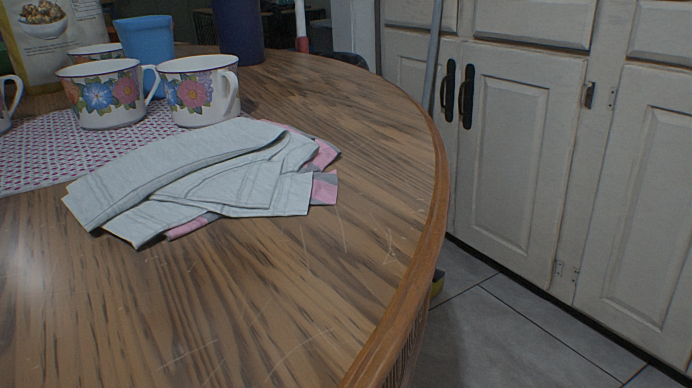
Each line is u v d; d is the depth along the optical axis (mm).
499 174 1249
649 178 910
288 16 3414
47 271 268
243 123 406
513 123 1160
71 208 329
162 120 517
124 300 240
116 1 3533
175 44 2260
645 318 1005
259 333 214
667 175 879
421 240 277
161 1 3704
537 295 1343
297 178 344
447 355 1162
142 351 207
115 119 488
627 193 959
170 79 452
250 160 351
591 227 1053
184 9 3819
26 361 205
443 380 1094
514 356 1146
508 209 1257
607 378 1069
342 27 1527
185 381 191
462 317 1281
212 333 216
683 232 884
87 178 347
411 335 303
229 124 407
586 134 1020
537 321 1249
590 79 976
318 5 3007
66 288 252
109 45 680
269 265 262
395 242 276
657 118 866
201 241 289
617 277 1032
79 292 248
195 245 285
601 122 983
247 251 276
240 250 277
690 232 876
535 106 1090
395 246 272
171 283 252
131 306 236
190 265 266
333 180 353
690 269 889
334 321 219
